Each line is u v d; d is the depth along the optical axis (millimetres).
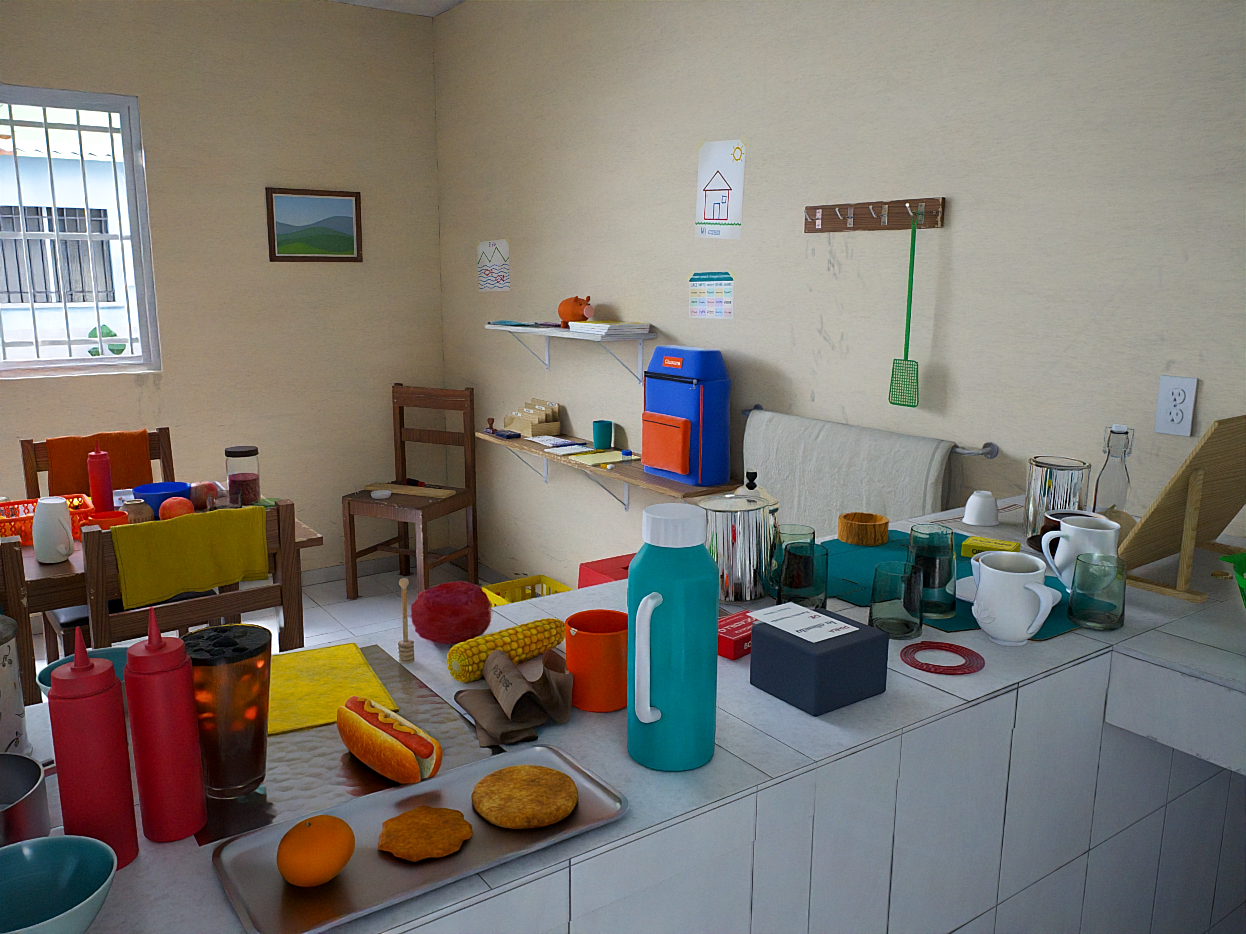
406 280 4470
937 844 1150
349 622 3975
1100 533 1456
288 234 4131
